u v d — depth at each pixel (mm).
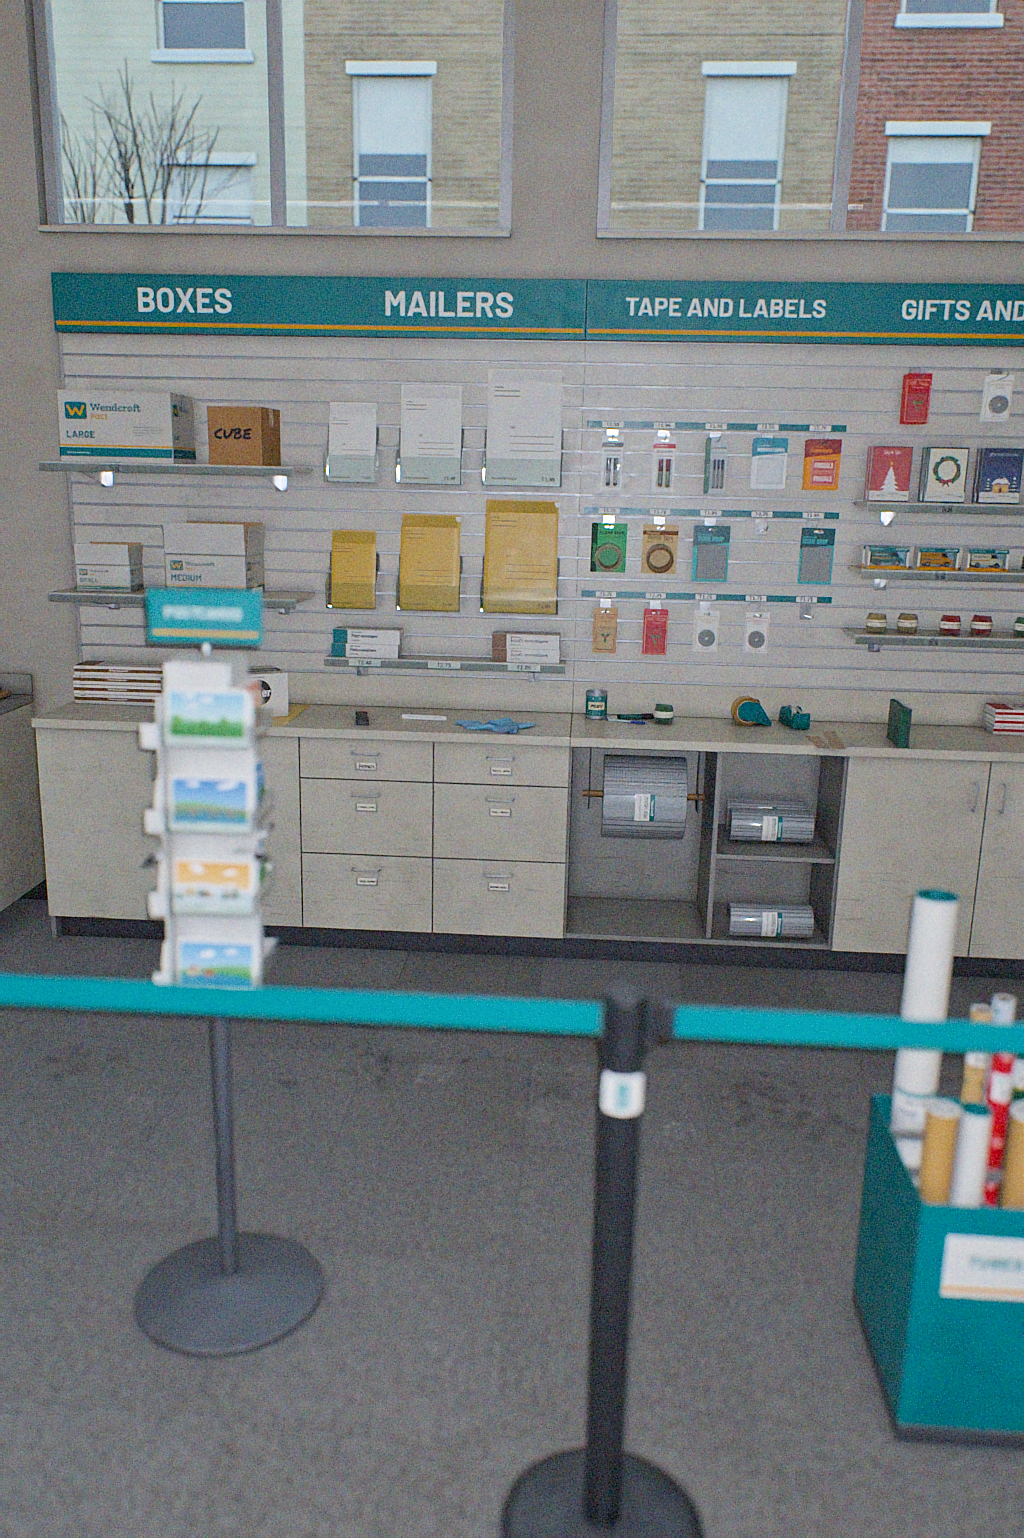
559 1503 2072
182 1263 2700
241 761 2287
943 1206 2149
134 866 4470
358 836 4384
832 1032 1818
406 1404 2334
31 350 4489
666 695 4614
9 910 4879
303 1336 2511
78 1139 3228
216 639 2298
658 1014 1829
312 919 4473
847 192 4238
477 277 4324
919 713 4566
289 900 4461
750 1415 2326
